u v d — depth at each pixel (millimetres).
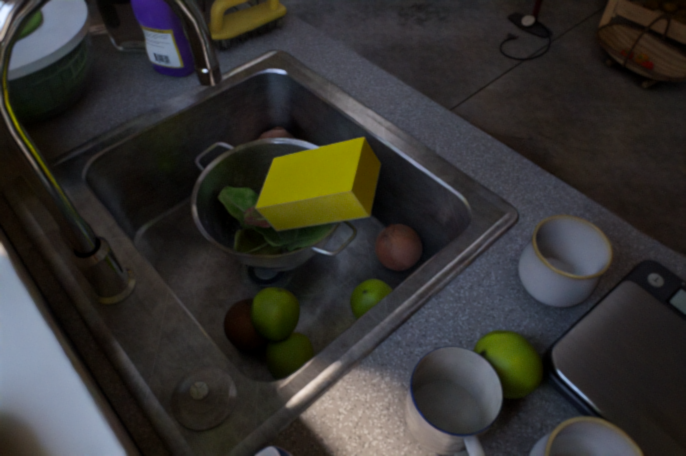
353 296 742
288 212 738
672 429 480
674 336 539
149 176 845
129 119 810
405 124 794
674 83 2316
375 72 877
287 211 736
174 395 529
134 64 901
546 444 426
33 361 308
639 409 492
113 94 850
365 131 791
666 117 2171
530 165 737
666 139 2087
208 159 912
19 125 418
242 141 944
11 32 369
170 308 599
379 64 2419
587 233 571
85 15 773
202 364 556
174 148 849
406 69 2392
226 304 797
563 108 2212
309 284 818
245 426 515
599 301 577
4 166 750
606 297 570
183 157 872
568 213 682
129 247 653
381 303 600
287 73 876
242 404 529
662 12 2451
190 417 514
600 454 466
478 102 2241
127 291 605
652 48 2350
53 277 629
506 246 650
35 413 288
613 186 1931
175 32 812
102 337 575
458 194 704
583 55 2452
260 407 527
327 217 728
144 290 614
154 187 865
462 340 572
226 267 840
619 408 493
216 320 781
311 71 874
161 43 826
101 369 556
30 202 702
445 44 2516
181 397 526
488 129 2133
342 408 528
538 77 2348
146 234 883
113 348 567
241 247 778
